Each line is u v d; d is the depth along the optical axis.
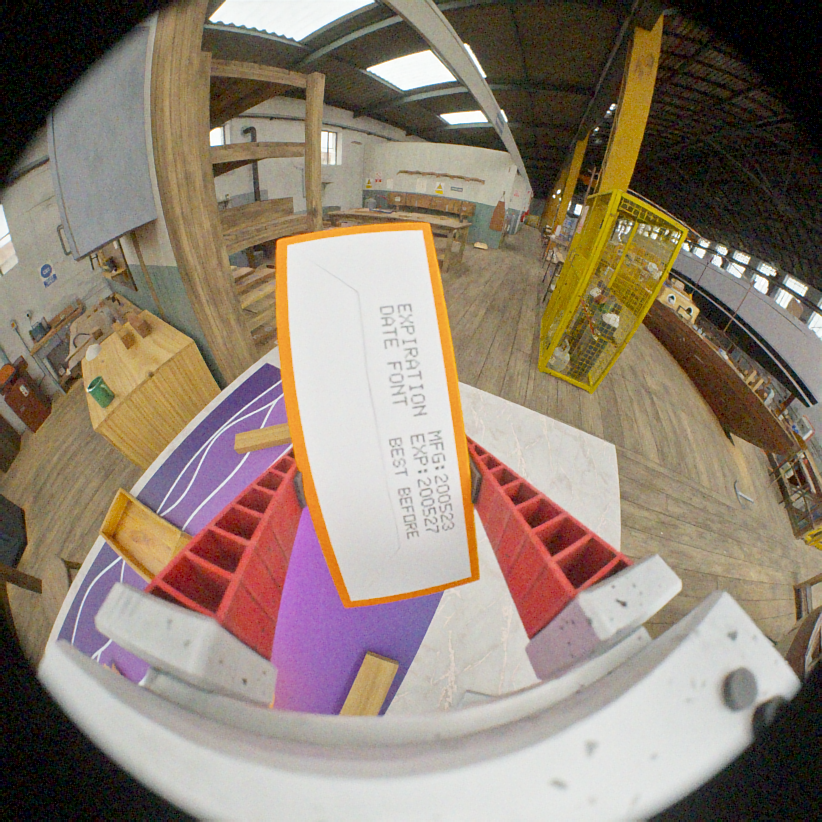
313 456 0.077
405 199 5.508
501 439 0.680
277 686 0.223
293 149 0.620
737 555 0.921
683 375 3.012
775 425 1.136
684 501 1.385
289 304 0.074
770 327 3.481
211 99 0.299
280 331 0.074
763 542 0.900
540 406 1.952
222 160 0.420
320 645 0.303
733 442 2.027
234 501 0.053
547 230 7.469
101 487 0.847
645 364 2.888
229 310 0.657
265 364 0.775
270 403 0.666
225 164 0.615
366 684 0.249
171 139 0.187
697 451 1.806
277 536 0.054
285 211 0.887
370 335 0.079
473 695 0.252
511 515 0.061
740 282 4.603
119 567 0.243
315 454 0.077
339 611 0.357
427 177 5.241
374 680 0.257
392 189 5.792
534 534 0.052
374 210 3.579
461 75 0.865
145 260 0.566
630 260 1.743
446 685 0.275
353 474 0.080
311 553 0.425
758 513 1.174
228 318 0.667
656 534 1.205
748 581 0.694
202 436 0.551
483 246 5.597
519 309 3.231
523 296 3.636
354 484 0.080
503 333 2.678
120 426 0.473
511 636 0.345
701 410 2.388
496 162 4.351
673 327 3.259
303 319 0.075
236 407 0.638
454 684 0.277
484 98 1.323
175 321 0.777
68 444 0.875
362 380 0.080
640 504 1.378
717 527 1.167
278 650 0.276
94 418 0.390
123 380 0.518
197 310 0.597
